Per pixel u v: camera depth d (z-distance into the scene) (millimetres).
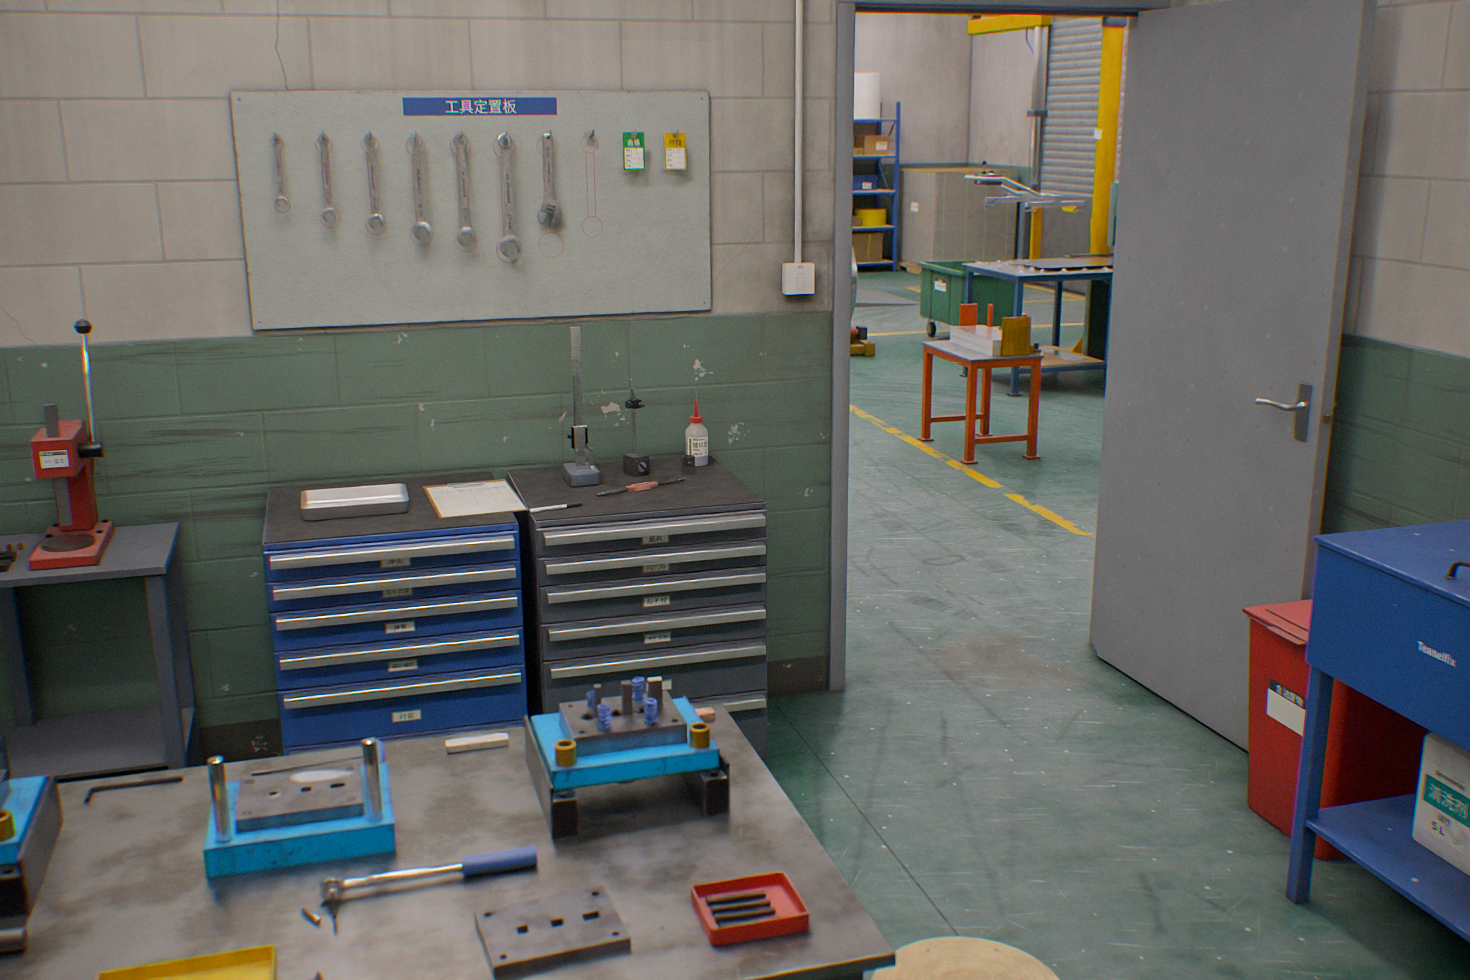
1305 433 3631
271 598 3315
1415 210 3379
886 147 16075
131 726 3698
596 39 3746
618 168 3833
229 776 2196
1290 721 3448
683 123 3852
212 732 3920
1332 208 3474
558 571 3464
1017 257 15897
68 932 1776
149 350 3625
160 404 3665
